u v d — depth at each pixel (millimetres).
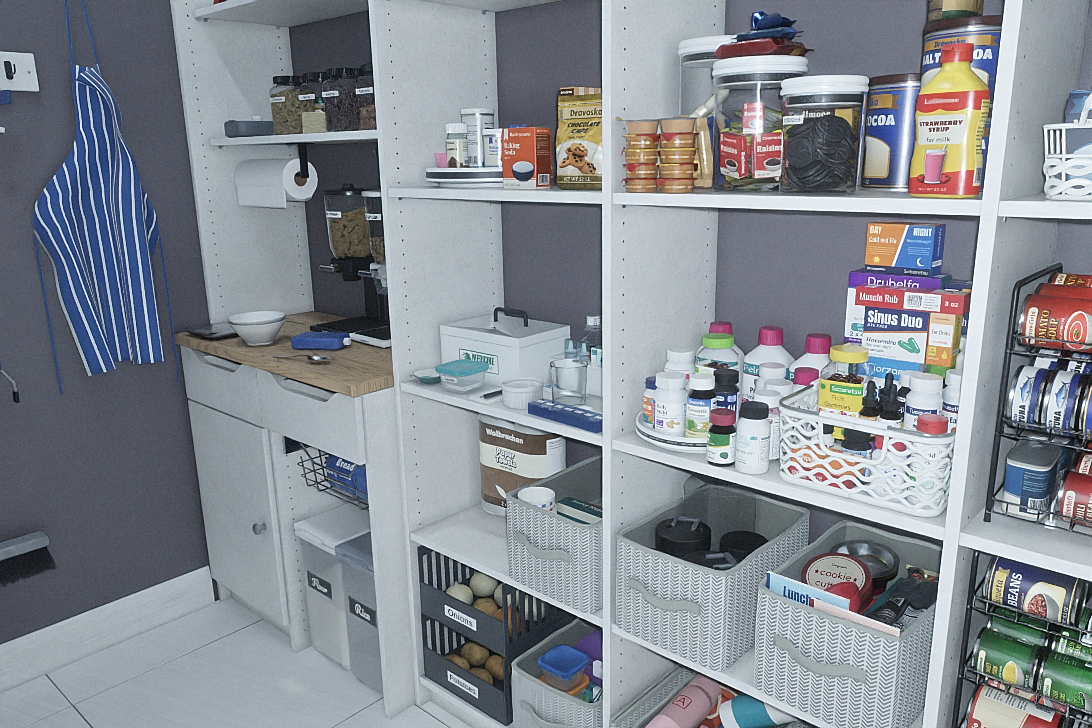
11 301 2142
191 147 2400
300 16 2369
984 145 1125
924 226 1340
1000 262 1072
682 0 1483
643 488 1642
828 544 1578
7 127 2075
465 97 1956
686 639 1496
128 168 2207
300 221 2697
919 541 1521
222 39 2417
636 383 1566
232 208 2520
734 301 1701
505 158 1635
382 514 1995
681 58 1508
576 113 1536
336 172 2545
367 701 2196
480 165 1888
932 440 1147
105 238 2281
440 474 2090
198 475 2575
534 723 1837
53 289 2210
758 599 1383
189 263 2470
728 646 1465
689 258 1633
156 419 2471
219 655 2413
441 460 2085
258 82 2518
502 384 1742
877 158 1290
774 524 1723
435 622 2161
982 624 1338
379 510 1986
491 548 1952
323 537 2233
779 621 1352
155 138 2342
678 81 1513
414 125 1860
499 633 1900
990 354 1108
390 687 2105
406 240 1894
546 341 1904
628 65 1399
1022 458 1127
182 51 2339
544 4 1877
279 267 2667
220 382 2341
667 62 1479
